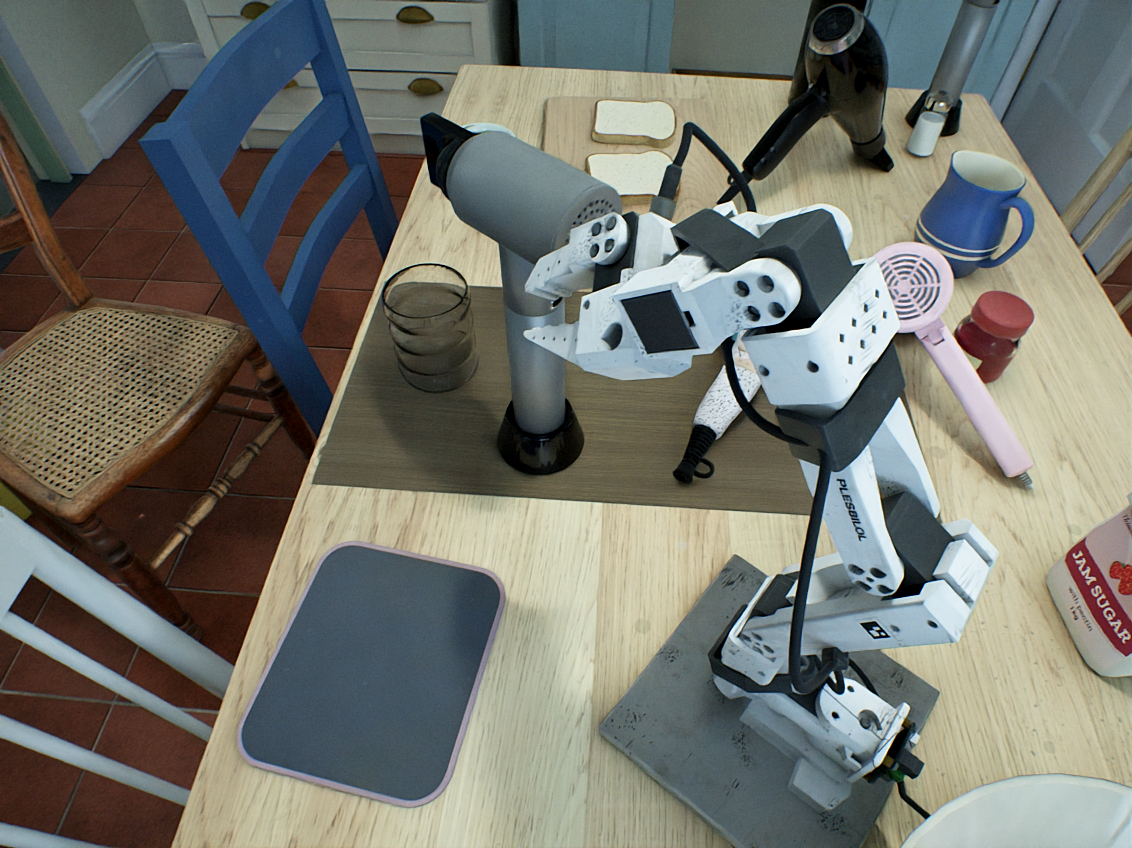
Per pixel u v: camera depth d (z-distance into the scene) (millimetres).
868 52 747
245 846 441
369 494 610
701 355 723
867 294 248
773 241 240
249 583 1382
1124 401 698
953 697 510
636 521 599
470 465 631
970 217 746
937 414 681
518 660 522
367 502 605
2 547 493
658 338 271
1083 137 2115
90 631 1311
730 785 459
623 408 676
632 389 692
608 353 296
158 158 650
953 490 626
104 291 1913
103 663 1274
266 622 536
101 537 1019
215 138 718
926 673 521
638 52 2087
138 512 1477
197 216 700
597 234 307
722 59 2457
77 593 563
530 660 523
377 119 2247
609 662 523
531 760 479
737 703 493
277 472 1549
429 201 884
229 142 749
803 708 432
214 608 1348
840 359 237
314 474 621
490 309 760
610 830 453
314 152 927
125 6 2375
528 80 1093
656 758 469
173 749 1185
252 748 476
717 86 1095
